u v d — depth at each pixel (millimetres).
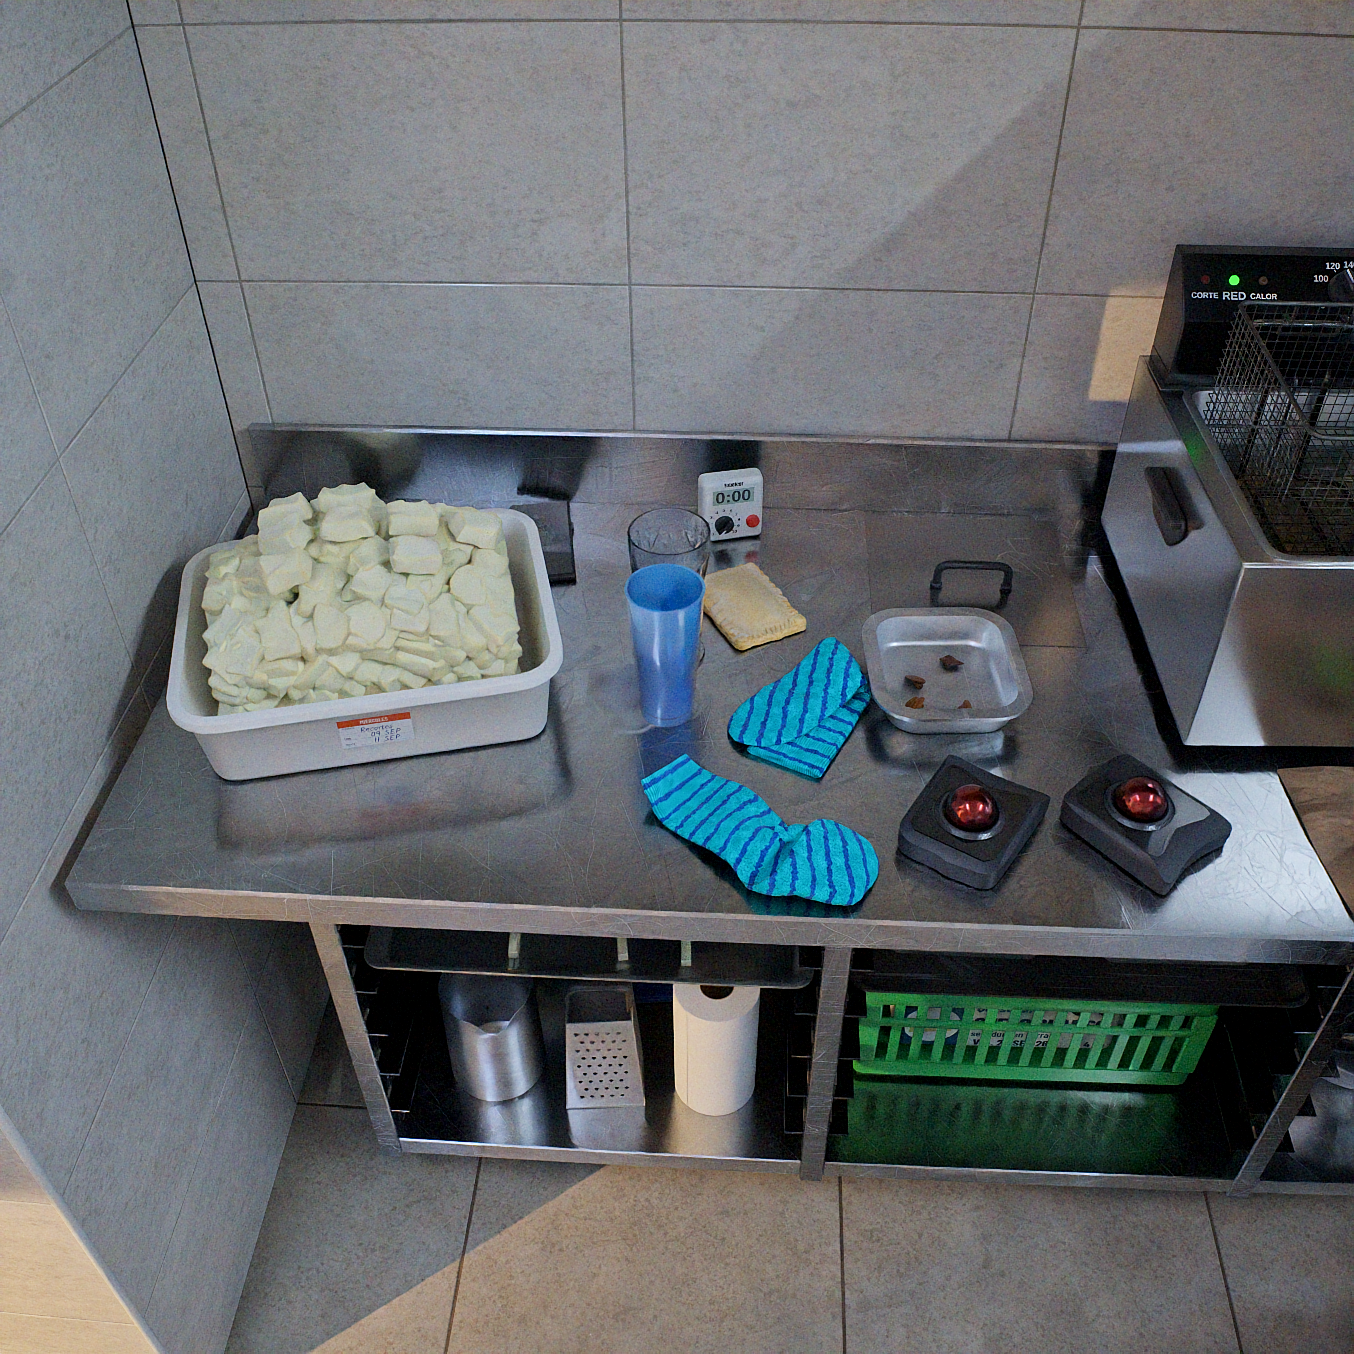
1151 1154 1719
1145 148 1349
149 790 1297
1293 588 1166
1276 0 1246
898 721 1336
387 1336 1721
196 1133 1601
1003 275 1452
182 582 1385
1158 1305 1735
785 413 1585
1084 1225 1822
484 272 1490
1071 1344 1700
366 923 1214
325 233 1471
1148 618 1408
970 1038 1810
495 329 1536
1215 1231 1811
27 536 1181
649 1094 1799
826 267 1460
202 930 1607
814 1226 1829
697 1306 1748
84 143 1248
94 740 1321
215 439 1597
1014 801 1232
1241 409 1275
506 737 1332
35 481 1191
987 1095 1790
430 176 1420
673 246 1456
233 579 1279
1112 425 1565
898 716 1307
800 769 1303
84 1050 1315
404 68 1346
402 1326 1731
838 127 1358
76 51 1223
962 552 1573
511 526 1478
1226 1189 1707
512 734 1330
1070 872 1205
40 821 1220
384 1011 1616
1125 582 1489
